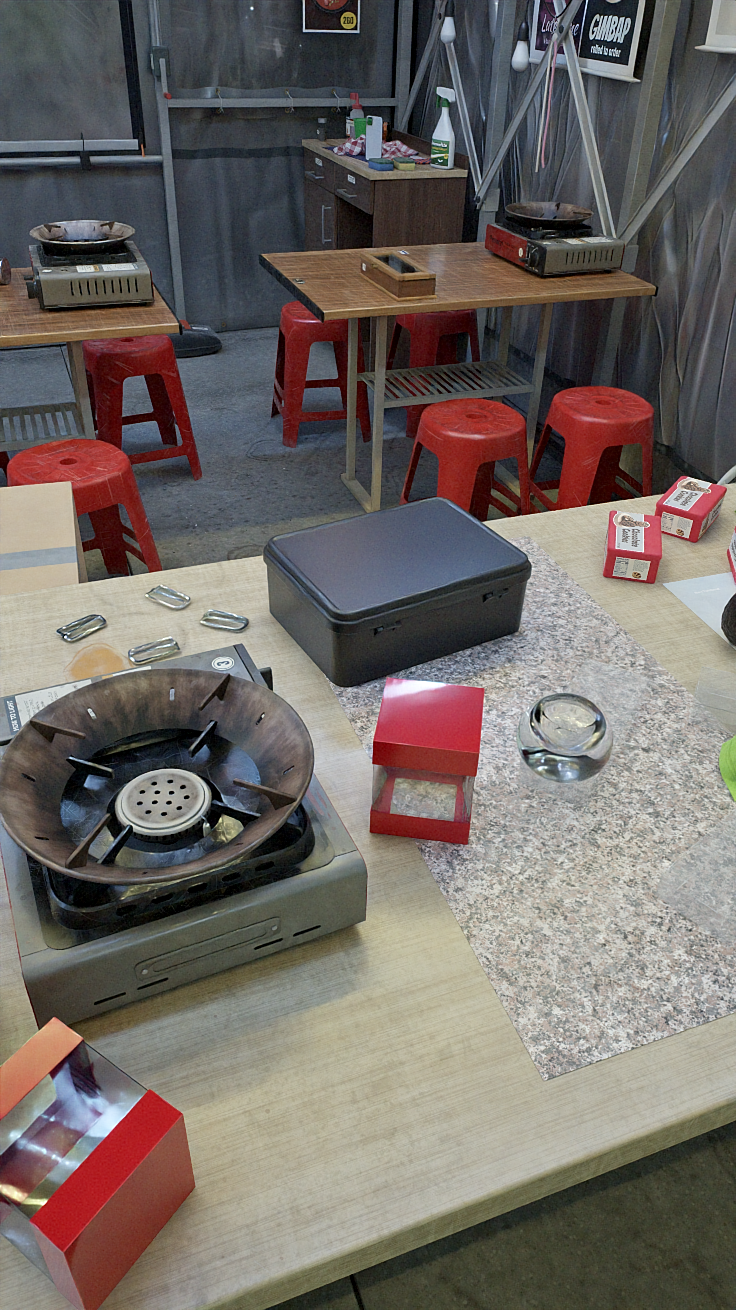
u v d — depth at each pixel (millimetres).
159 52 3794
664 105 3157
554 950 841
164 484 3272
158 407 3440
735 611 1200
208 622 1239
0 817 756
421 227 3719
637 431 2690
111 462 2330
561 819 973
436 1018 783
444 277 2784
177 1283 619
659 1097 733
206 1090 727
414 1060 752
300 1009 786
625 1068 752
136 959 742
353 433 3184
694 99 3021
